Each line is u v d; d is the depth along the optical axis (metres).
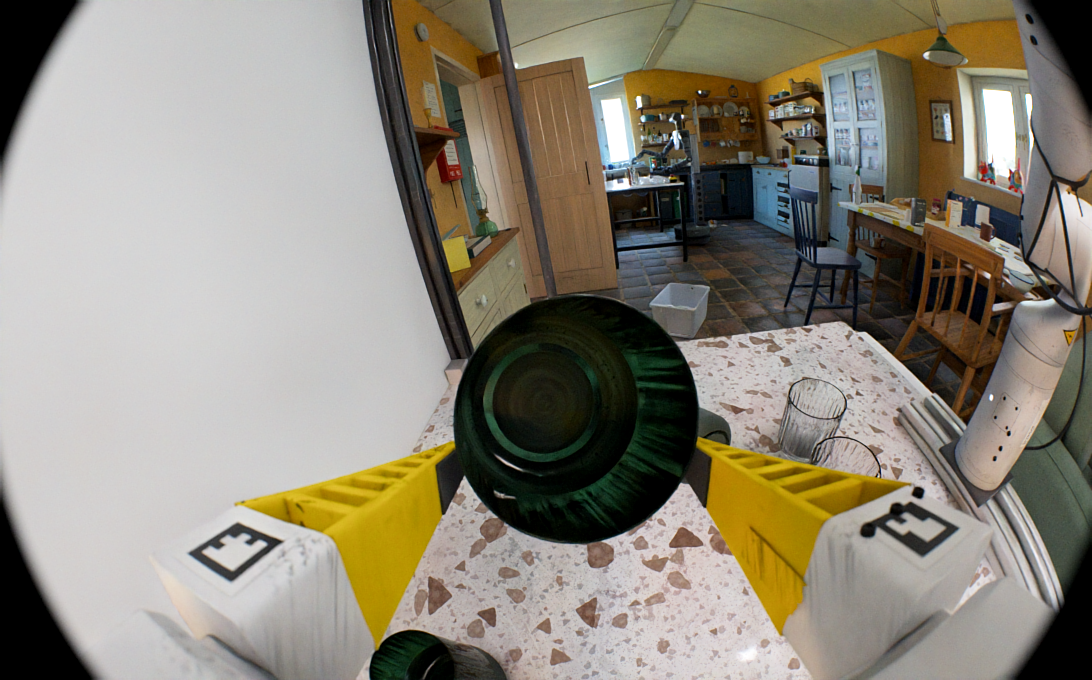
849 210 1.651
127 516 0.081
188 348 0.172
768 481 0.057
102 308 0.090
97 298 0.086
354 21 0.344
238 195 0.221
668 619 0.225
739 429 0.411
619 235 4.822
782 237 3.642
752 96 4.254
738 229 4.231
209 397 0.187
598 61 3.530
